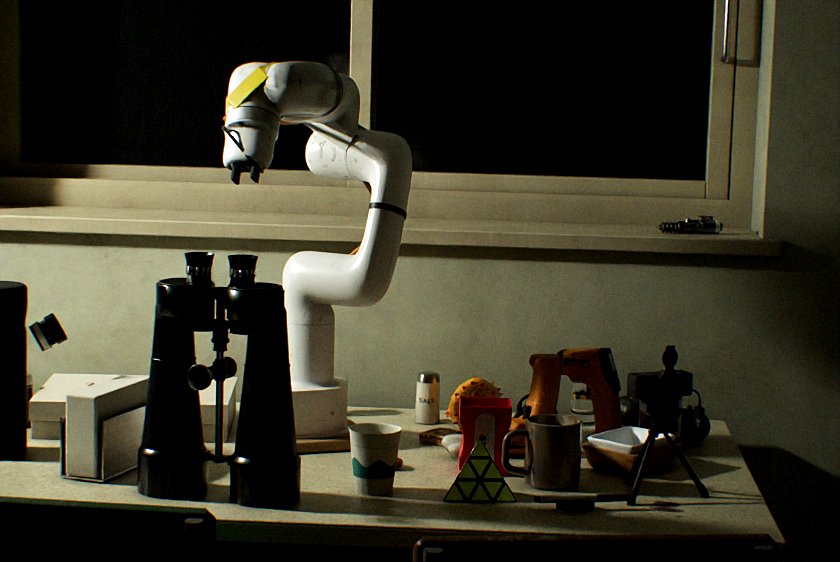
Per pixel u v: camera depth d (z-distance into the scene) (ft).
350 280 9.102
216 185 10.830
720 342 10.271
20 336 8.846
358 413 10.158
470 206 10.765
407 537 7.891
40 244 10.395
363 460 8.351
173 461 8.205
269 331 8.081
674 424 9.330
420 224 10.424
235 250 10.342
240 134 8.600
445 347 10.356
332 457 9.108
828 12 9.990
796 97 10.062
